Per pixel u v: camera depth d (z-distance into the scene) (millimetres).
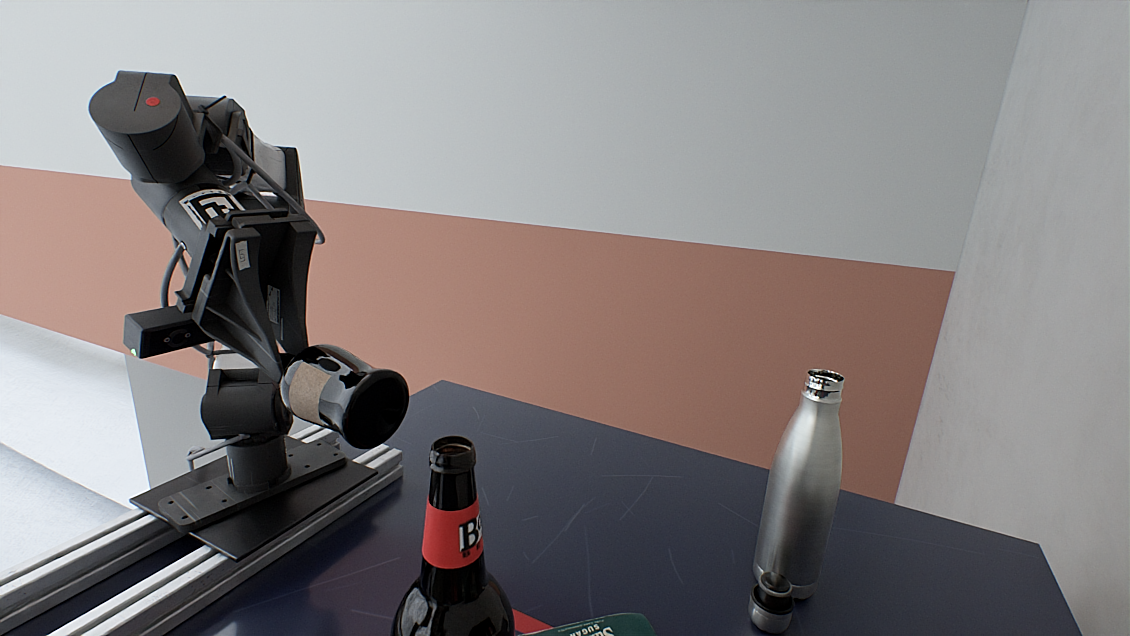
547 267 2389
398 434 926
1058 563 831
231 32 2829
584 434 958
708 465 881
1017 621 605
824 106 1812
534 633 344
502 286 2510
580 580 630
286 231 455
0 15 3652
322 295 3016
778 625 562
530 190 2334
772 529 604
